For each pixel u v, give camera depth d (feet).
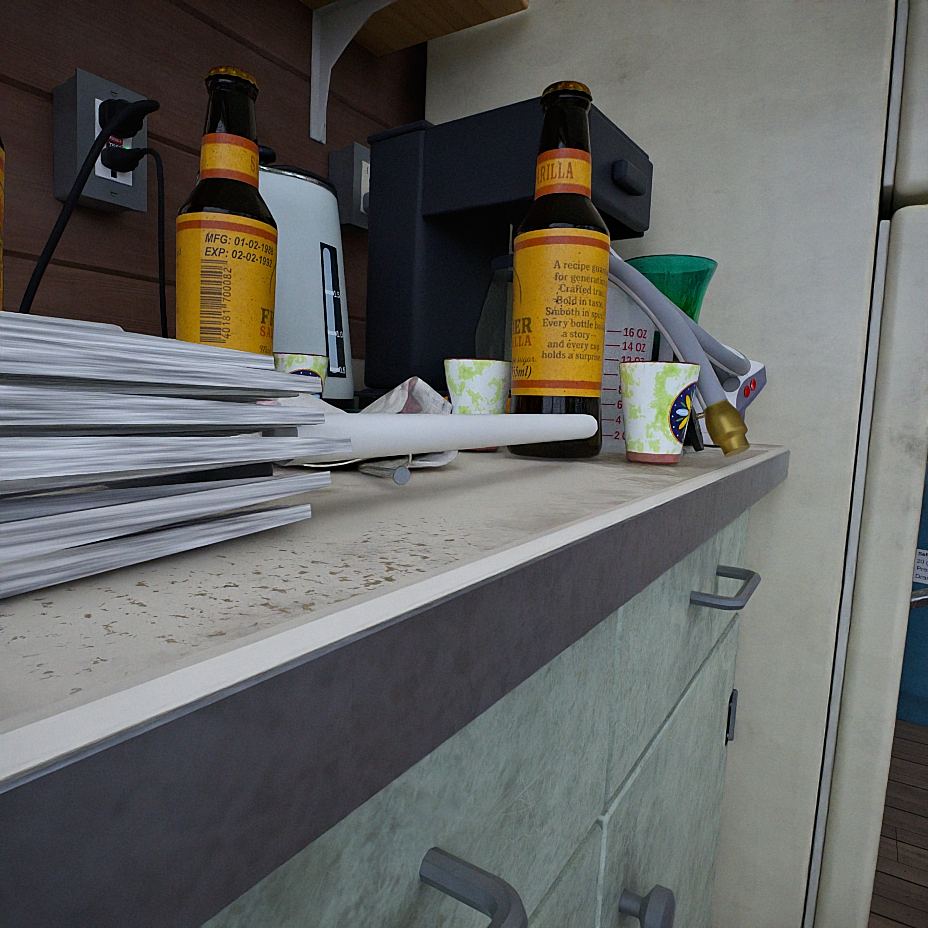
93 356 0.363
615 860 1.215
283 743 0.303
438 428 0.737
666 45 2.477
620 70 2.580
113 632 0.292
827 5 2.182
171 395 0.450
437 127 2.126
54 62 1.914
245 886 0.290
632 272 1.454
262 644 0.305
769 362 2.360
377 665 0.359
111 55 2.053
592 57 2.638
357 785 0.353
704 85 2.414
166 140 2.248
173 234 2.298
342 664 0.334
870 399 2.229
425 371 2.289
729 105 2.372
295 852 0.316
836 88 2.186
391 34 2.905
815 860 2.415
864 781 2.277
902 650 2.210
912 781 5.370
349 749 0.344
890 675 2.218
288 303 1.664
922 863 4.364
